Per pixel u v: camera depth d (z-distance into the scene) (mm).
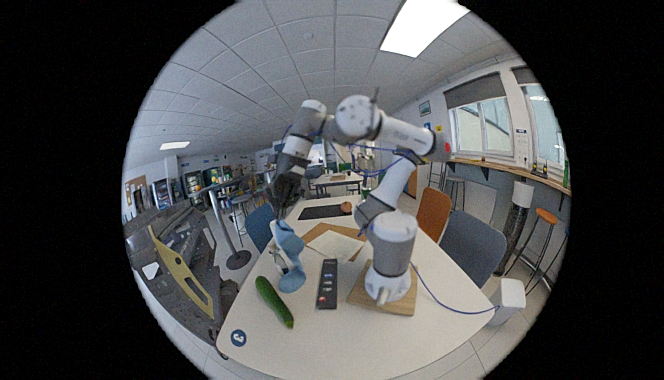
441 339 117
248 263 1278
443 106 1718
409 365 86
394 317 215
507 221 578
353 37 758
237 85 1123
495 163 983
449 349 82
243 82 1131
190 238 343
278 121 3686
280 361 100
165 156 1290
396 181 328
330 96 2590
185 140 1616
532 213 397
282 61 1025
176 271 159
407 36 596
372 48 970
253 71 991
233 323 152
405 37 624
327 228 666
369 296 277
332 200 1115
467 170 1598
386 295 229
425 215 1005
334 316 238
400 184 330
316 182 2064
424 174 2749
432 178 2556
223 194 3004
